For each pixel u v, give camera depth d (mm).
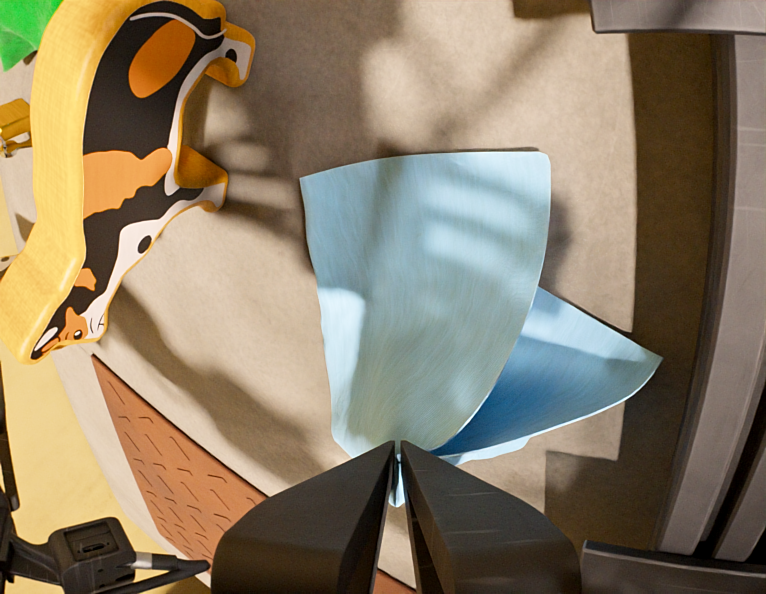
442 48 148
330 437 297
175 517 619
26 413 574
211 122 212
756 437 126
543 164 147
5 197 401
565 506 231
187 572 239
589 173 147
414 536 109
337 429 214
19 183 364
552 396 171
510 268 159
